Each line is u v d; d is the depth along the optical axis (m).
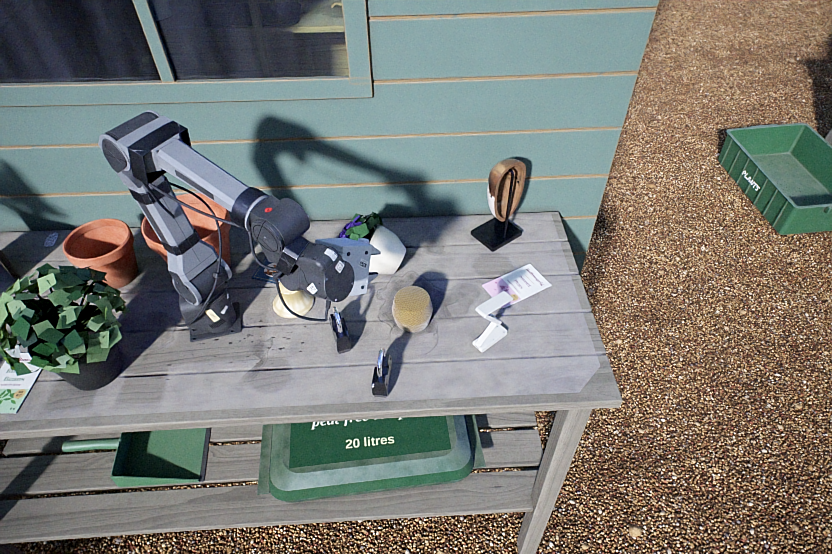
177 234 0.969
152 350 1.094
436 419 1.494
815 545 1.690
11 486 1.496
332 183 1.284
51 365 0.900
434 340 1.104
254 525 1.427
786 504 1.775
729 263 2.485
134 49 2.290
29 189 1.259
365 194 1.309
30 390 1.037
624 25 1.061
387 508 1.443
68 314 0.889
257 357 1.080
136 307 1.169
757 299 2.336
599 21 1.053
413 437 1.460
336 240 0.890
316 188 1.291
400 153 1.236
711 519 1.737
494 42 1.071
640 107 3.365
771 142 2.955
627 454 1.880
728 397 2.031
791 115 3.276
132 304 1.175
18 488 1.492
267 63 2.075
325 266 0.754
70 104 1.111
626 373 2.094
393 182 1.294
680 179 2.887
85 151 1.197
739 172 2.818
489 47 1.077
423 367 1.061
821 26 4.056
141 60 2.322
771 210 2.622
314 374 1.053
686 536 1.704
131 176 0.872
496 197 1.181
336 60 2.358
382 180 1.285
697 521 1.740
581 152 1.258
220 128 1.171
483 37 1.063
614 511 1.760
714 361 2.136
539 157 1.261
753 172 2.715
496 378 1.044
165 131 0.825
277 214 0.757
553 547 1.684
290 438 1.461
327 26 1.993
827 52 3.788
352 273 0.797
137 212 1.316
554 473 1.277
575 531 1.715
